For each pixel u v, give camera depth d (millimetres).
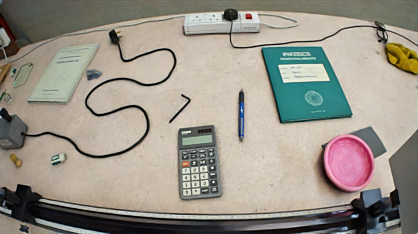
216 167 486
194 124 557
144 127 564
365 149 453
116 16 1439
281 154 499
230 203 454
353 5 1258
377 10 1241
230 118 557
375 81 584
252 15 706
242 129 527
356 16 1324
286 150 502
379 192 329
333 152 475
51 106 636
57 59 742
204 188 463
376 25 735
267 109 562
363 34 702
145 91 624
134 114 587
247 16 691
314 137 512
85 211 397
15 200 350
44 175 514
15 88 716
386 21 1294
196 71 645
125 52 723
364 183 413
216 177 473
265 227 341
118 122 579
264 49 655
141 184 489
